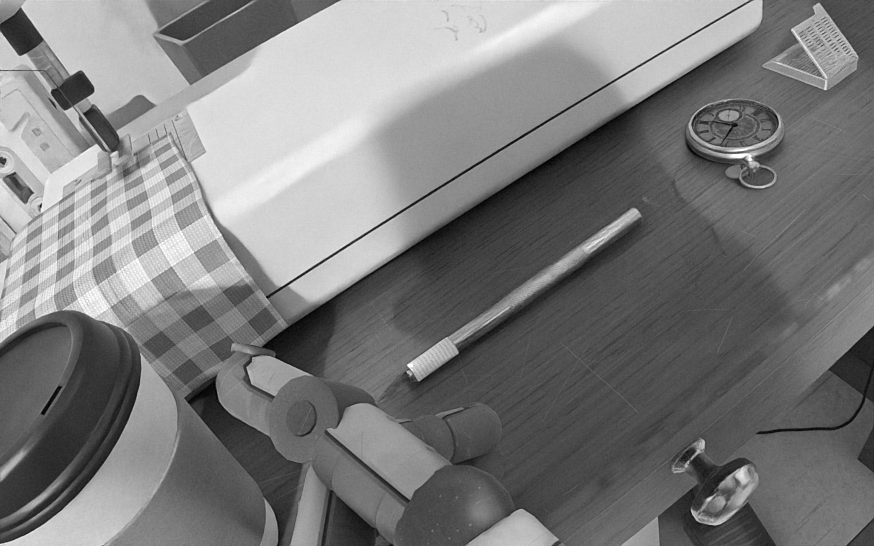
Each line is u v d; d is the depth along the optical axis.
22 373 0.139
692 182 0.261
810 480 0.818
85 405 0.125
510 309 0.236
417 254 0.286
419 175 0.256
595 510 0.191
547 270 0.241
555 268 0.241
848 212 0.222
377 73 0.255
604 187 0.277
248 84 0.299
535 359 0.224
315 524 0.109
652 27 0.274
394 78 0.246
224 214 0.223
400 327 0.257
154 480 0.142
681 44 0.289
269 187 0.226
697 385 0.195
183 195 0.231
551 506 0.184
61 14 0.424
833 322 0.267
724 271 0.223
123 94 0.482
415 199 0.261
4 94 0.331
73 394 0.124
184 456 0.153
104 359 0.135
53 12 0.421
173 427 0.153
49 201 0.288
